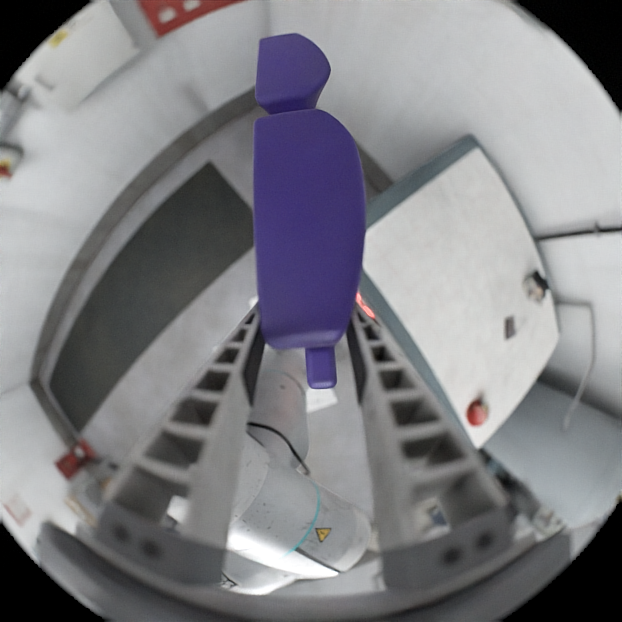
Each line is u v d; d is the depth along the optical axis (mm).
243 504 129
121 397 1552
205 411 60
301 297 89
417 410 58
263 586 110
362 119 996
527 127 308
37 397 1320
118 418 1569
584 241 334
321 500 172
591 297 379
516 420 724
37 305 1034
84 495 899
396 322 545
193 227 1461
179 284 1491
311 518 148
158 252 1464
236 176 1445
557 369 723
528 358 578
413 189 518
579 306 439
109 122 637
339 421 1622
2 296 571
